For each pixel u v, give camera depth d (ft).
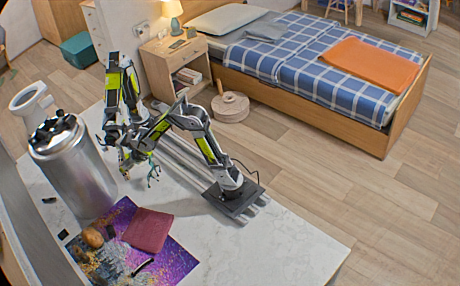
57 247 3.864
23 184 4.816
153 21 9.178
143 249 3.964
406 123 8.364
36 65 13.503
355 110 7.155
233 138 8.695
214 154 4.027
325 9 14.035
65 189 3.892
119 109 4.329
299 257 3.749
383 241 6.165
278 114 9.197
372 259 5.927
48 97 9.898
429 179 7.069
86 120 6.021
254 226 4.118
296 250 3.819
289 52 8.372
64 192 3.941
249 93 9.603
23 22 14.187
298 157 8.013
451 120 8.366
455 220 6.161
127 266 3.837
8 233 1.839
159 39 9.283
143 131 4.068
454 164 7.258
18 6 13.315
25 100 9.650
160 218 4.243
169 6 8.592
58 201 4.658
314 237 3.915
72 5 12.697
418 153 7.672
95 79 11.649
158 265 3.829
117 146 4.209
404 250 5.936
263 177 7.688
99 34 10.595
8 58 13.214
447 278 5.233
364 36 8.885
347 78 7.515
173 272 3.751
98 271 3.794
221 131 8.928
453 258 5.523
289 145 8.324
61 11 12.407
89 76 11.878
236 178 4.107
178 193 4.601
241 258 3.819
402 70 7.449
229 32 9.812
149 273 3.757
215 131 8.953
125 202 4.560
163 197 4.573
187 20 9.976
